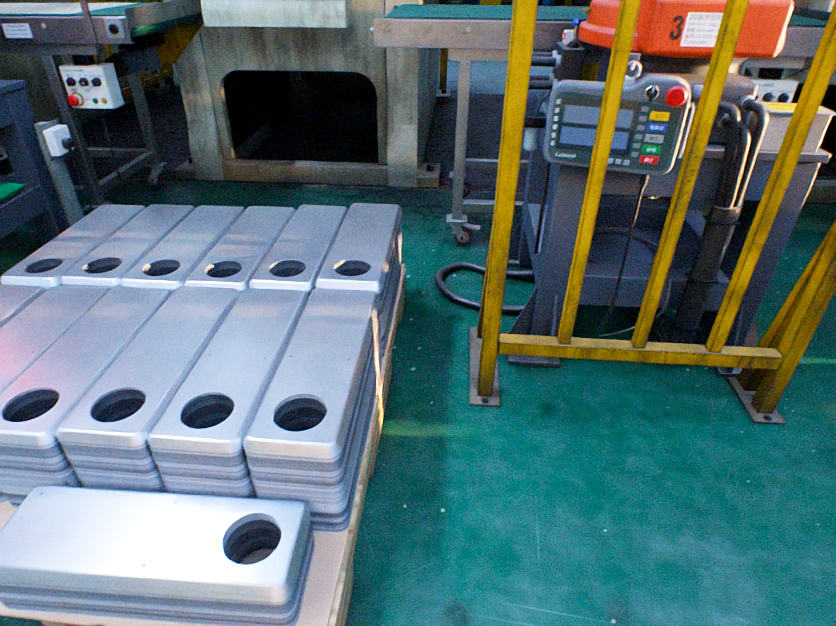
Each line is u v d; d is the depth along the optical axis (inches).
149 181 107.16
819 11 75.05
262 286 50.21
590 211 44.78
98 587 30.95
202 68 100.07
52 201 81.89
